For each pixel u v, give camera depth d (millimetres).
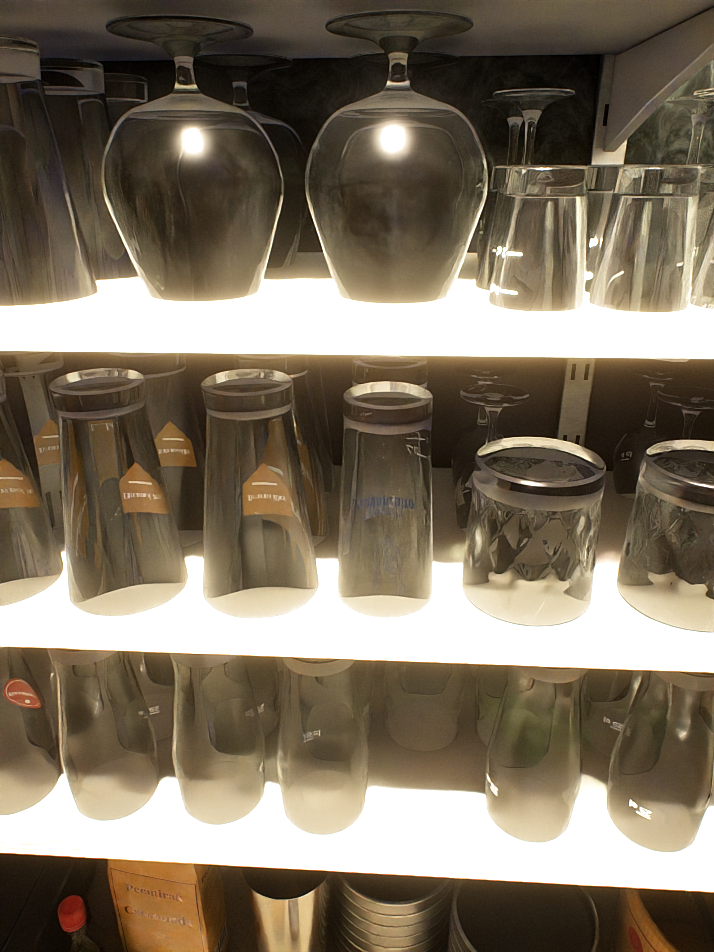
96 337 350
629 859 486
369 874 722
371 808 526
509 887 708
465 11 353
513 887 708
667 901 776
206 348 349
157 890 684
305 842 500
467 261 510
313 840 501
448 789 541
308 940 684
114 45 450
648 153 534
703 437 623
